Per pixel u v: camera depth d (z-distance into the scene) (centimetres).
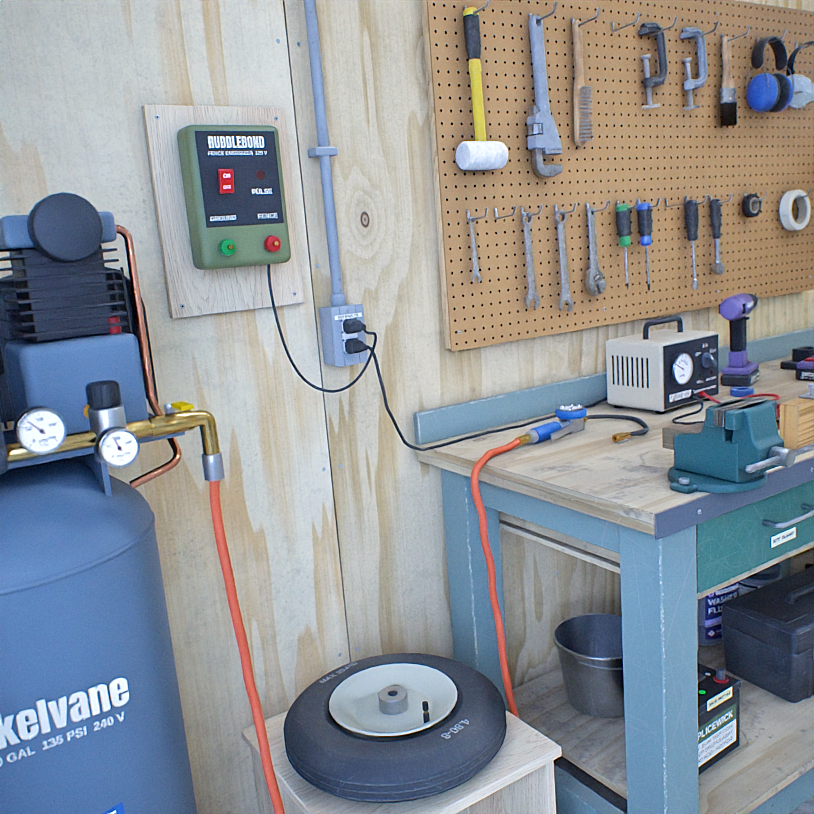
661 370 181.8
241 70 146.7
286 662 166.7
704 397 191.8
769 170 229.1
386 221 167.0
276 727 152.3
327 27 154.8
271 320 155.7
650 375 184.1
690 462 135.6
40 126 130.0
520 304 184.9
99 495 106.2
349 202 161.8
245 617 160.3
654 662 134.7
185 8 140.0
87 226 100.6
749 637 190.4
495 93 173.9
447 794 130.1
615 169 196.1
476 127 168.5
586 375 204.1
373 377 169.8
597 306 198.4
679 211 210.5
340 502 169.1
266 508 160.0
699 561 135.8
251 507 158.2
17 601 93.5
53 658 96.4
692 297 217.5
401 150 166.9
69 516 100.4
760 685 190.6
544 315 189.3
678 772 139.1
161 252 142.2
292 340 158.6
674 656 134.6
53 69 130.0
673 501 127.1
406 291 171.7
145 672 107.2
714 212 214.4
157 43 138.2
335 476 167.7
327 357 160.9
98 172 135.5
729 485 128.4
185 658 154.5
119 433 97.4
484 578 178.2
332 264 158.1
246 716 163.1
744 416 125.7
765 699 186.3
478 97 167.4
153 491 147.2
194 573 153.4
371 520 173.9
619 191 197.8
